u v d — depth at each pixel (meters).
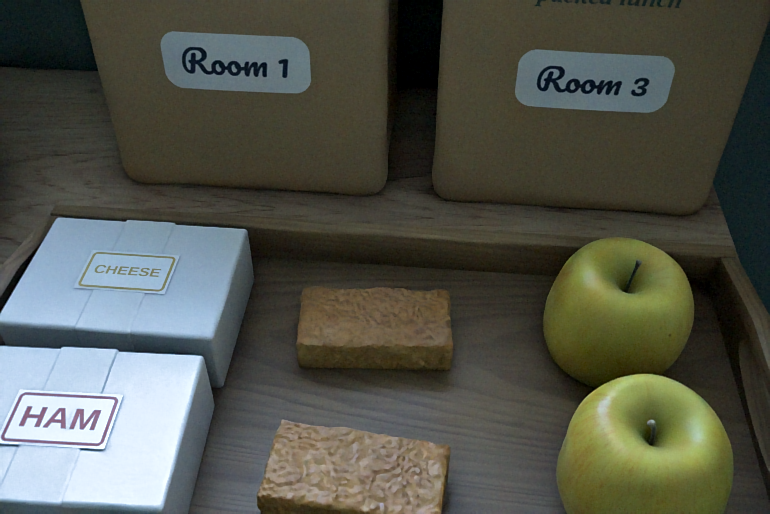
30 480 0.340
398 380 0.435
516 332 0.462
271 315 0.470
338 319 0.439
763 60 0.633
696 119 0.496
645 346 0.393
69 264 0.439
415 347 0.428
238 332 0.455
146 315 0.412
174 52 0.497
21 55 0.687
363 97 0.505
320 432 0.386
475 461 0.399
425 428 0.413
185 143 0.544
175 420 0.365
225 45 0.490
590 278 0.402
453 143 0.523
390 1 0.524
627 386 0.353
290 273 0.496
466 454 0.402
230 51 0.493
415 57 0.658
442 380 0.436
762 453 0.395
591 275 0.403
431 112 0.642
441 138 0.524
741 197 0.725
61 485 0.339
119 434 0.359
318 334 0.431
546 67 0.482
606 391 0.353
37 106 0.645
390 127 0.593
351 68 0.492
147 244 0.451
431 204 0.557
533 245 0.481
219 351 0.416
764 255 0.769
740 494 0.386
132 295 0.422
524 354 0.450
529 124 0.510
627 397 0.349
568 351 0.417
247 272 0.468
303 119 0.522
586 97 0.493
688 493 0.320
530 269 0.494
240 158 0.547
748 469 0.396
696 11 0.451
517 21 0.464
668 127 0.503
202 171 0.557
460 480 0.391
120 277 0.431
